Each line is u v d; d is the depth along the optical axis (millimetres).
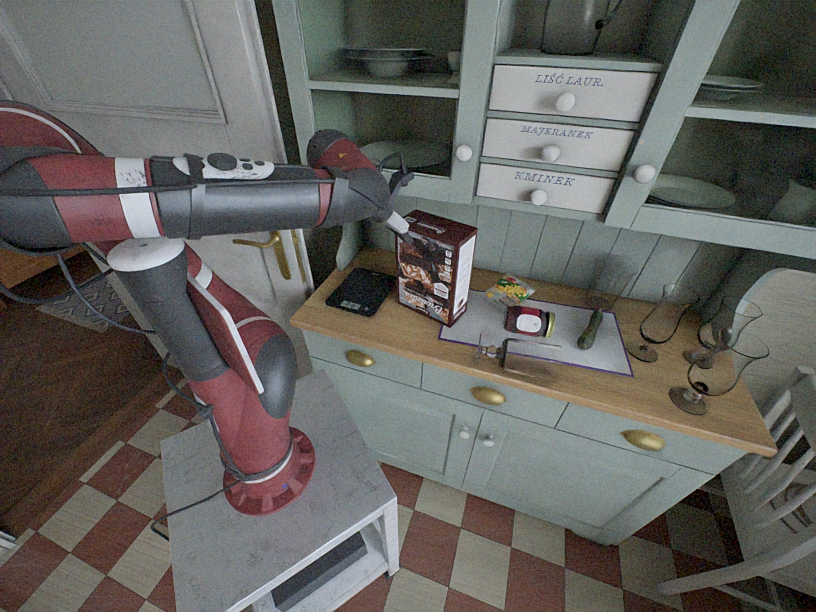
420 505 1420
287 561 660
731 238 651
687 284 1010
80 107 955
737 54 692
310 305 1060
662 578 1229
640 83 570
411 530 1349
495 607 1170
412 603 1176
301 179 417
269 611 994
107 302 2407
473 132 692
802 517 976
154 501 1418
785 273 931
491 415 1001
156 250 395
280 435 646
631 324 1004
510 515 1392
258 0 956
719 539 1323
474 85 640
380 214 701
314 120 794
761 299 994
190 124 884
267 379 588
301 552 672
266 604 1006
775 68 686
